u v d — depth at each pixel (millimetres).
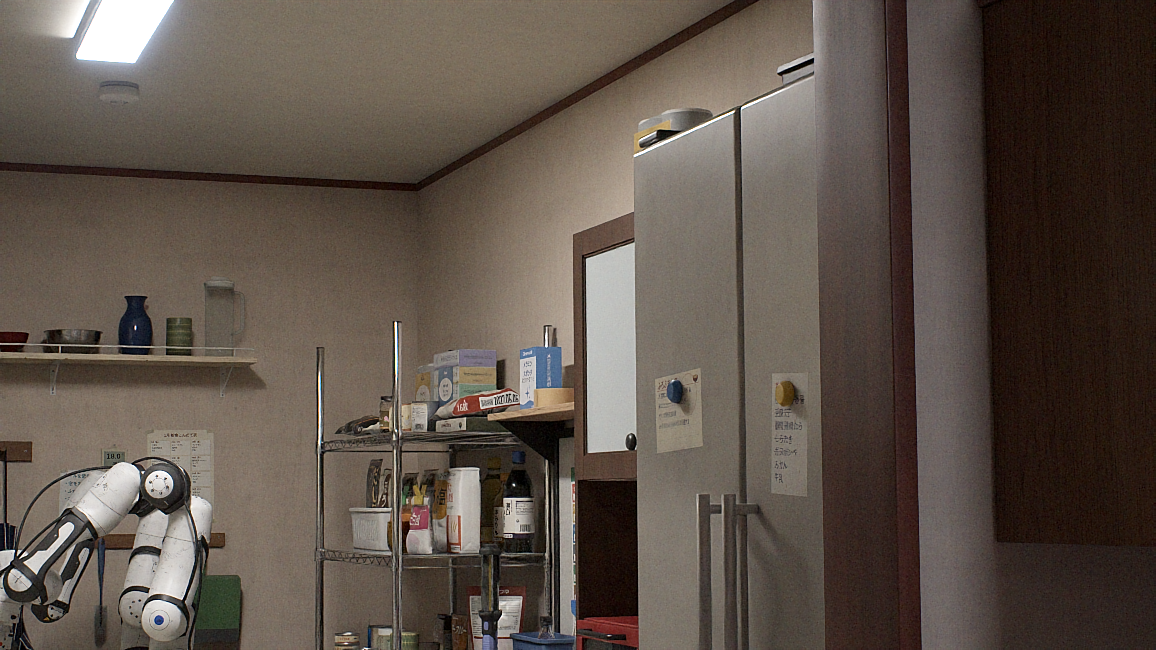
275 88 4867
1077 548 1809
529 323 5257
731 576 2221
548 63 4612
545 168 5164
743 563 2283
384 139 5570
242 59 4543
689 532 2428
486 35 4328
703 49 4202
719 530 2344
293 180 6205
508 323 5429
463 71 4691
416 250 6342
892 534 1735
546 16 4161
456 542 4978
